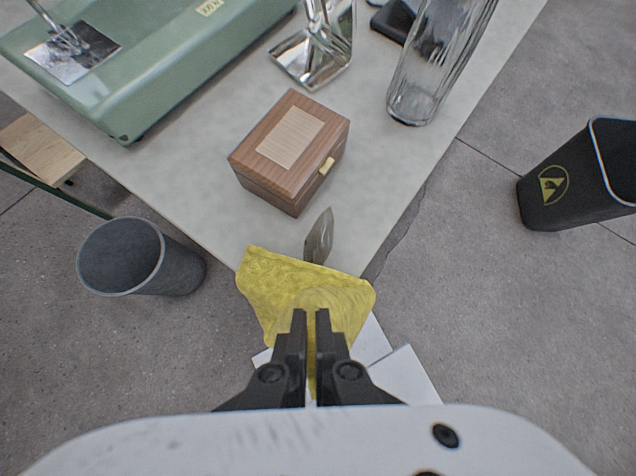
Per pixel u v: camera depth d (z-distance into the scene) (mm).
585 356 1009
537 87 1425
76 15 283
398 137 337
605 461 906
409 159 328
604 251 1151
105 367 895
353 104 349
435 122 349
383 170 321
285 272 257
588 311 1064
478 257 1104
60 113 316
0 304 933
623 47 1571
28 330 914
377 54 380
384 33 386
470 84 373
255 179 250
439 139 341
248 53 364
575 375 986
